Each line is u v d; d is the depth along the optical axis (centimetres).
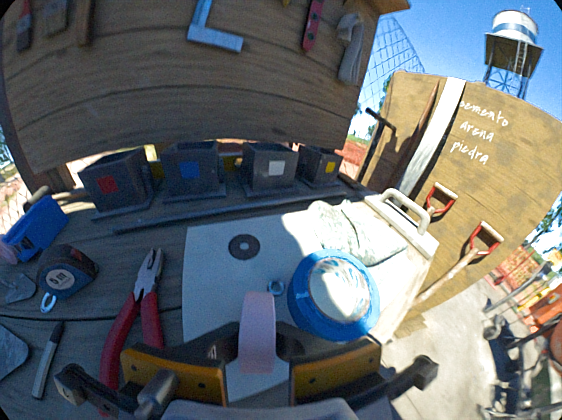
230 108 32.0
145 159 24.0
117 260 12.6
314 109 42.3
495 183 21.7
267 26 20.0
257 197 32.1
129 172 17.4
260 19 18.2
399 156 59.2
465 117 26.1
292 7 17.3
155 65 16.3
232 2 12.9
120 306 8.8
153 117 23.6
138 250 15.1
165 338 8.7
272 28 20.7
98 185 14.3
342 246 19.6
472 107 22.0
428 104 36.5
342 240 20.6
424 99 38.7
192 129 30.8
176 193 25.7
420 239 27.7
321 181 43.7
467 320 65.2
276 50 25.5
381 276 18.8
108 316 7.4
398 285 18.2
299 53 27.9
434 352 51.7
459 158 33.5
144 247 15.8
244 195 32.1
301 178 44.5
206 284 14.6
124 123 20.1
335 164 42.2
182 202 26.0
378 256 19.5
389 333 12.2
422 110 41.6
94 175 13.1
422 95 38.7
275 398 6.9
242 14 16.0
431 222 49.4
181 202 25.9
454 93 25.3
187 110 27.1
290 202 31.7
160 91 20.8
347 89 41.0
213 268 16.5
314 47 27.4
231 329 7.7
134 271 12.6
